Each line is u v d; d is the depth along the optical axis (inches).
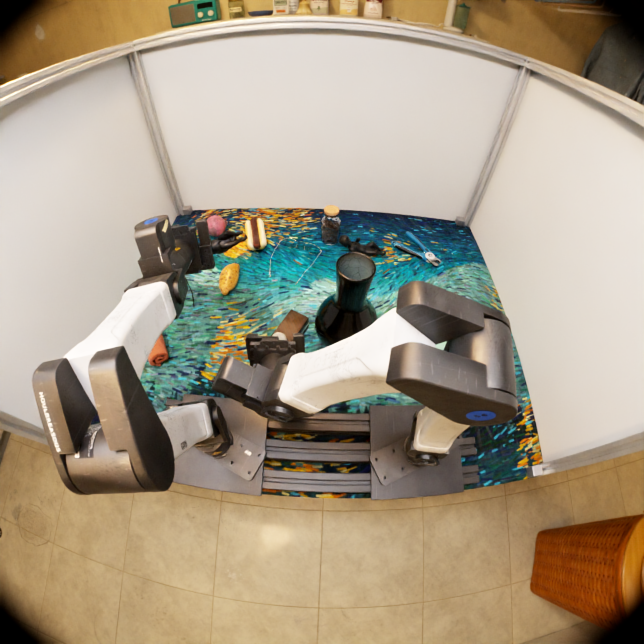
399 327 9.23
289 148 33.01
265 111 28.75
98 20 31.94
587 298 18.27
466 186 35.60
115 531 38.15
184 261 18.16
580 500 40.96
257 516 42.94
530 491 43.66
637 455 44.33
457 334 9.40
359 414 23.26
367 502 44.78
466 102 25.80
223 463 20.08
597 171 15.65
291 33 21.11
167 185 35.63
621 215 14.09
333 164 34.83
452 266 35.26
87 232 21.87
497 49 19.24
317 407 13.56
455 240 38.26
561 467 17.92
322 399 12.85
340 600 34.80
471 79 23.38
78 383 7.62
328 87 26.26
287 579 36.81
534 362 25.26
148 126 27.91
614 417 14.44
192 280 32.97
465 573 36.24
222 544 39.60
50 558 32.45
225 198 39.40
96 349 7.73
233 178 36.62
